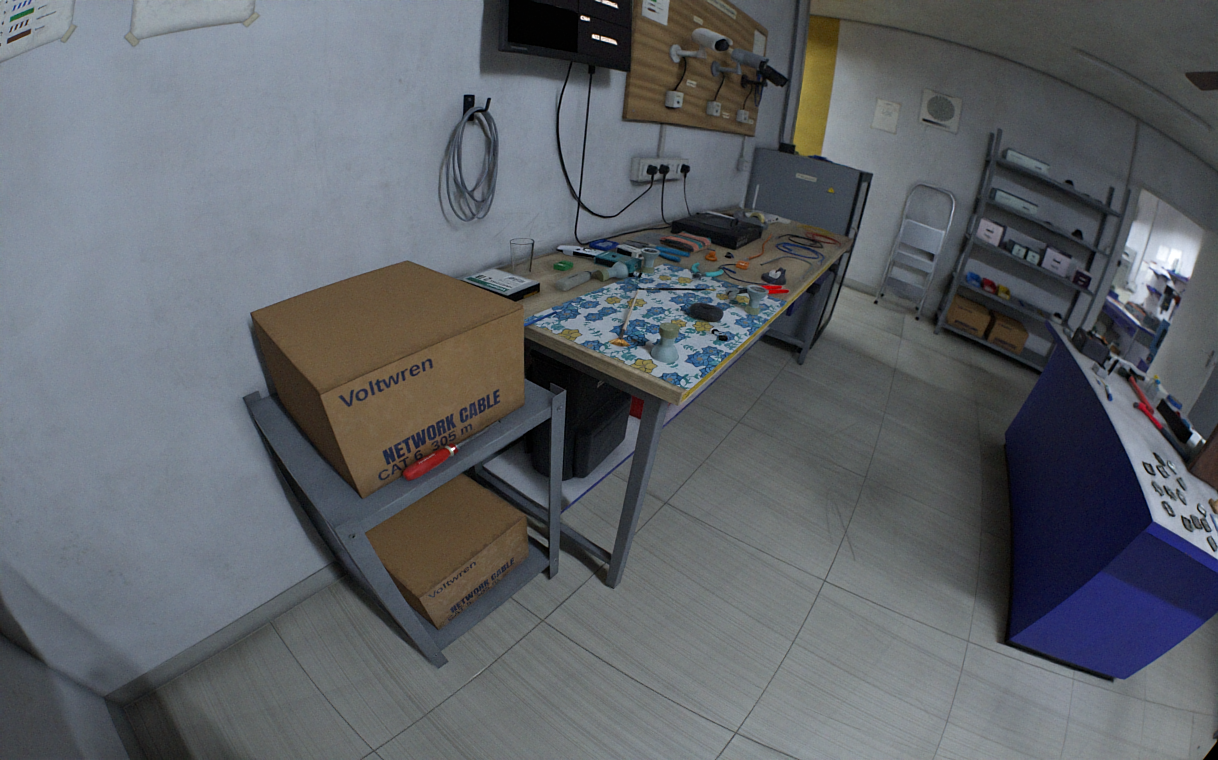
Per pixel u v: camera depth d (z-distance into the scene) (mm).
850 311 3142
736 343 847
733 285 1126
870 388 2191
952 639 916
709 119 1569
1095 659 558
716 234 1433
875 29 2365
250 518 787
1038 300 2515
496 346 672
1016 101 1940
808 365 2356
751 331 898
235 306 630
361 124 666
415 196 840
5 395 275
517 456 1407
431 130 787
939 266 3028
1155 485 493
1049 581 791
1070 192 1825
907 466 1652
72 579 394
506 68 834
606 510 1431
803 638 1010
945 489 1519
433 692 832
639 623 1072
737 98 1672
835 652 956
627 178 1374
